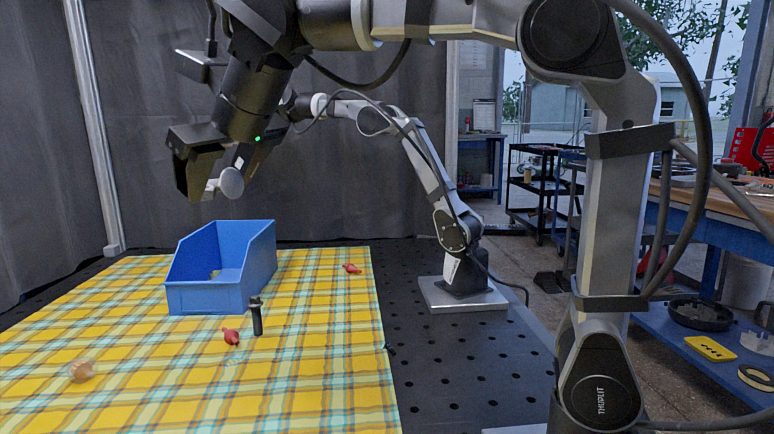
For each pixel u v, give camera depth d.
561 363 0.365
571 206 2.480
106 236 1.133
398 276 0.951
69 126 1.024
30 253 0.891
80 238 1.070
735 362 1.563
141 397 0.543
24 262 0.880
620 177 0.304
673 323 1.858
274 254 0.972
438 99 1.169
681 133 9.156
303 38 0.368
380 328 0.716
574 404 0.335
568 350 0.366
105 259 1.086
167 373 0.594
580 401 0.333
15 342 0.683
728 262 2.411
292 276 0.953
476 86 5.377
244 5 0.343
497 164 5.555
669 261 0.268
